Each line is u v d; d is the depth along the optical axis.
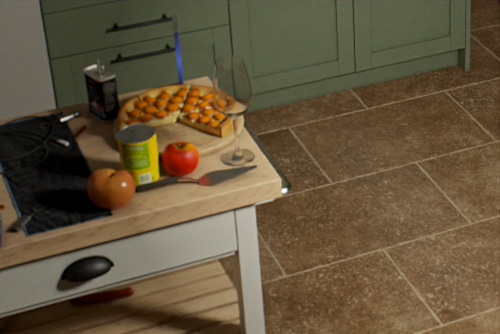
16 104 4.189
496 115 4.703
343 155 4.450
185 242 2.681
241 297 2.821
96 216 2.564
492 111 4.728
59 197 2.620
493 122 4.659
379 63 4.793
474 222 4.111
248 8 4.453
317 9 4.580
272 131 4.587
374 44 4.756
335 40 4.671
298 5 4.538
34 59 4.150
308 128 4.605
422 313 3.710
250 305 2.832
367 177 4.331
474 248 3.988
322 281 3.834
